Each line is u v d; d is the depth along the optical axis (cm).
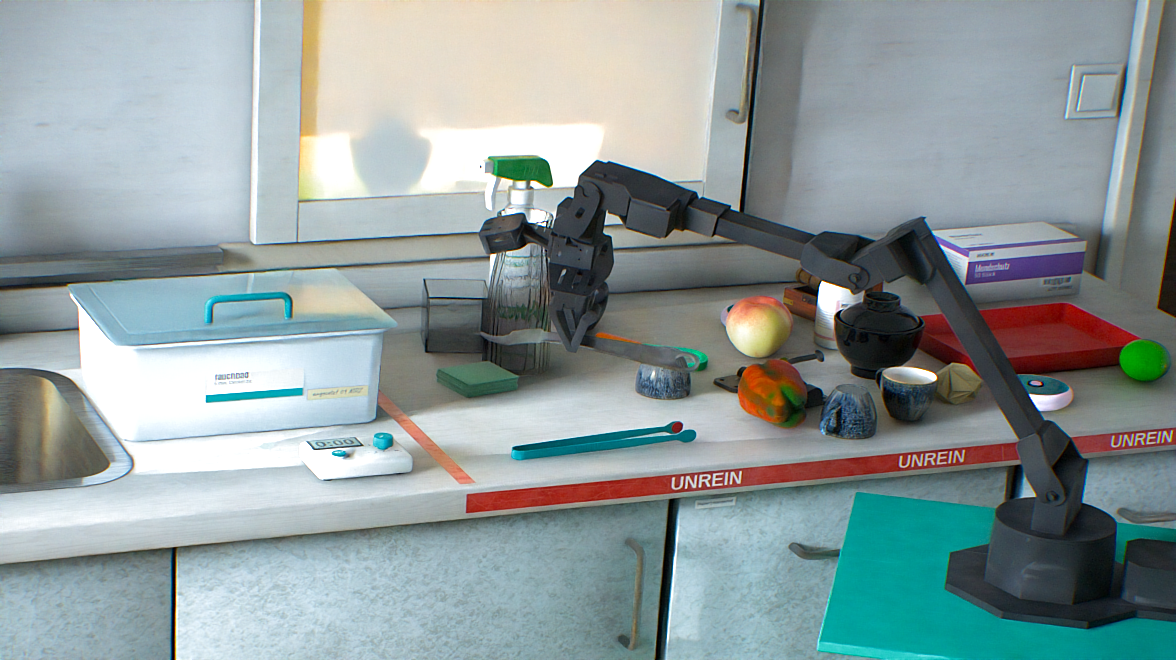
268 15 323.2
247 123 330.5
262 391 297.9
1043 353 342.6
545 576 299.0
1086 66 372.5
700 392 321.6
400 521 286.9
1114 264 385.3
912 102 365.0
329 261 340.7
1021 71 369.5
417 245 344.4
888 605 274.7
